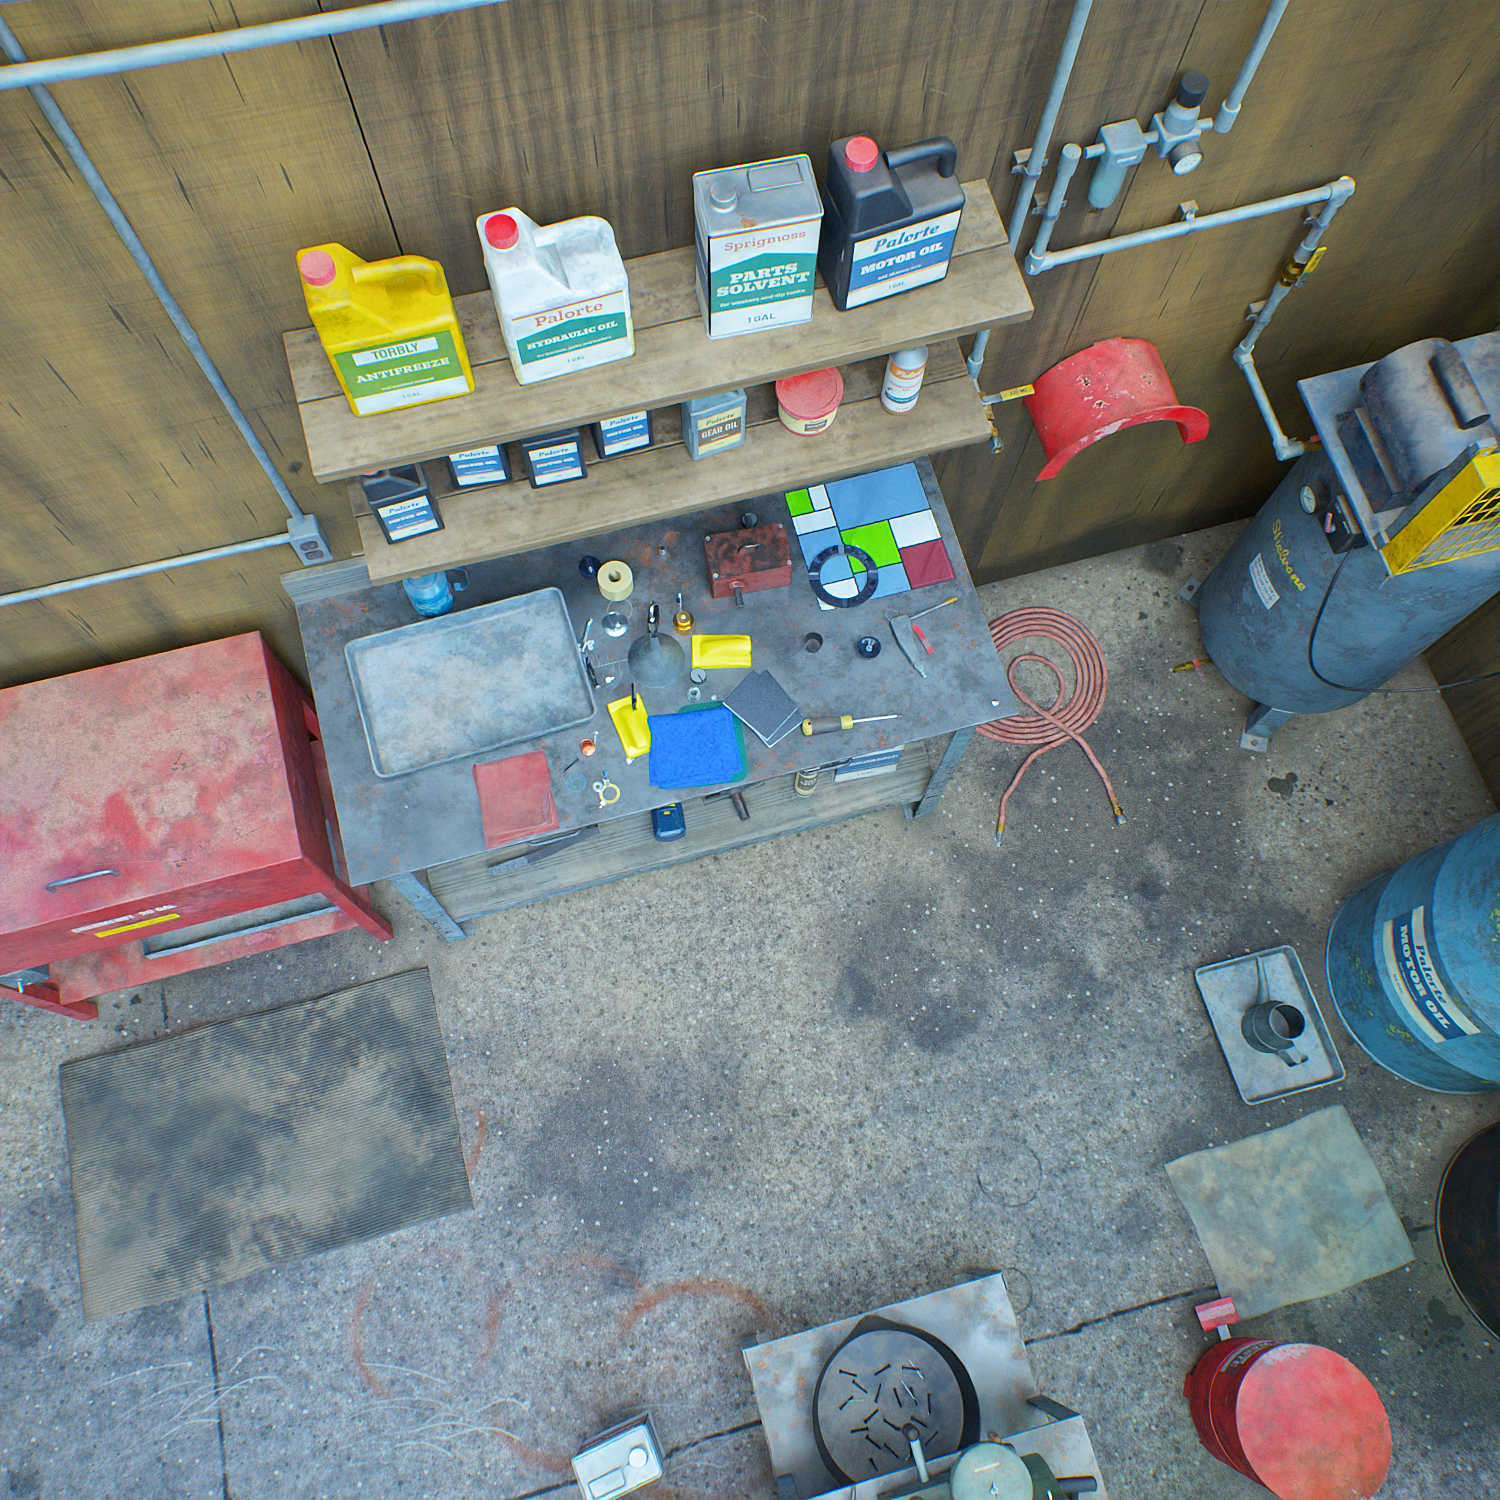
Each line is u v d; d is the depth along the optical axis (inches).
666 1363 132.50
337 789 112.46
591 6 71.30
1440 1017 126.54
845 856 147.88
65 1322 132.99
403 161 77.28
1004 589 157.83
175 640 119.83
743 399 95.80
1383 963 132.81
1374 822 150.01
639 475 100.48
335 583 115.92
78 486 96.55
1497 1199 127.38
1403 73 94.41
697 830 139.56
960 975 144.17
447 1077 139.87
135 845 110.44
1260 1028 138.72
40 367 84.89
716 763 112.86
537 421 85.52
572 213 84.43
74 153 70.50
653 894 146.28
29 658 116.31
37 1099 139.10
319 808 121.78
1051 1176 138.24
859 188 78.42
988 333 105.95
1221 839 149.15
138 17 65.61
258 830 110.96
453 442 84.97
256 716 113.90
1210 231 104.85
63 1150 137.66
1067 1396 132.25
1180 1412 132.04
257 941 135.79
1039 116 87.93
